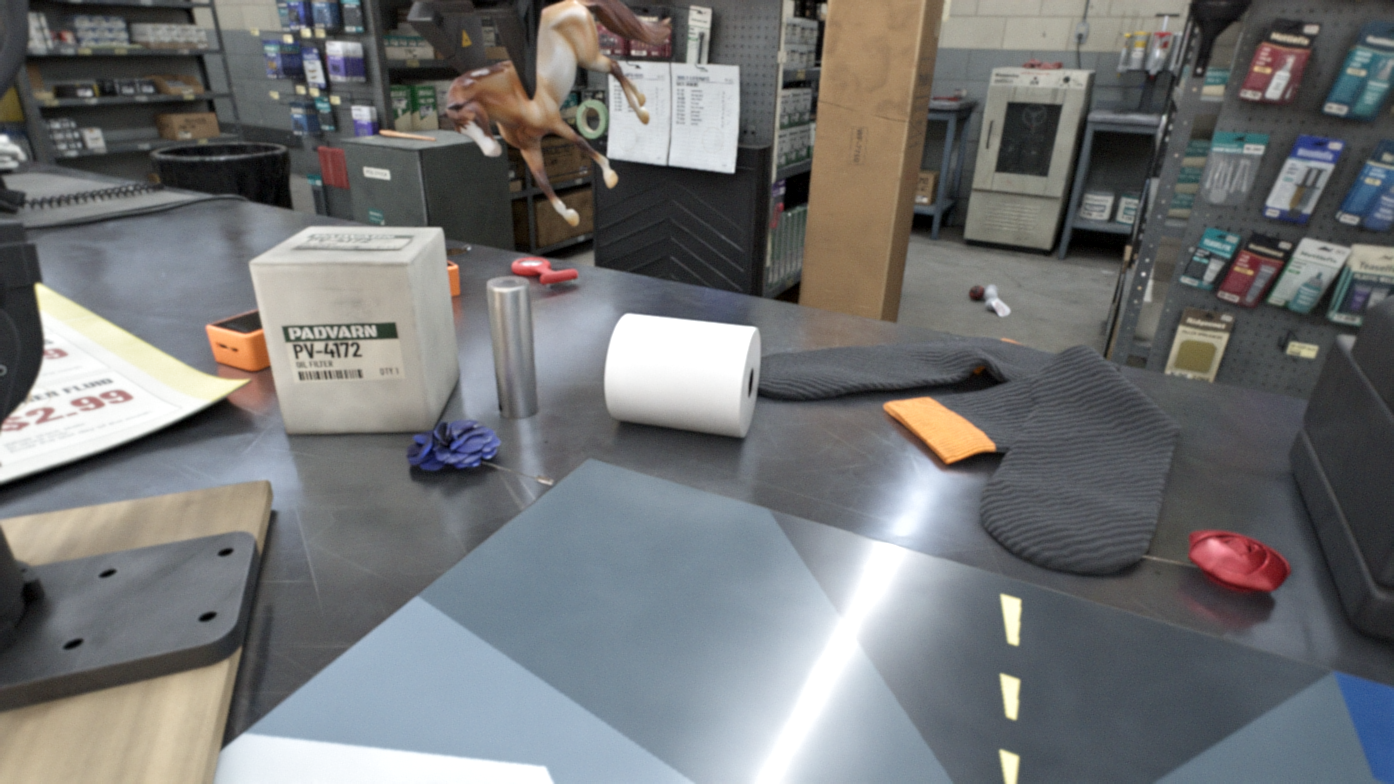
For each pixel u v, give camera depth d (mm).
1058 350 3376
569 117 4410
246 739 250
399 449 434
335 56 3142
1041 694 276
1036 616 314
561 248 4815
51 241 835
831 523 376
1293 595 334
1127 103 4893
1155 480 411
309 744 249
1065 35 4946
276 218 963
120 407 463
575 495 389
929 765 248
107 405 464
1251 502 403
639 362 430
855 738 257
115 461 414
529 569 334
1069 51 4968
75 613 272
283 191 3665
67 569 294
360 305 417
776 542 357
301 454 426
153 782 222
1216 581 340
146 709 246
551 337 602
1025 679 282
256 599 316
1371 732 264
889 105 2160
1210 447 459
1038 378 491
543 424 466
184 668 260
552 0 4452
